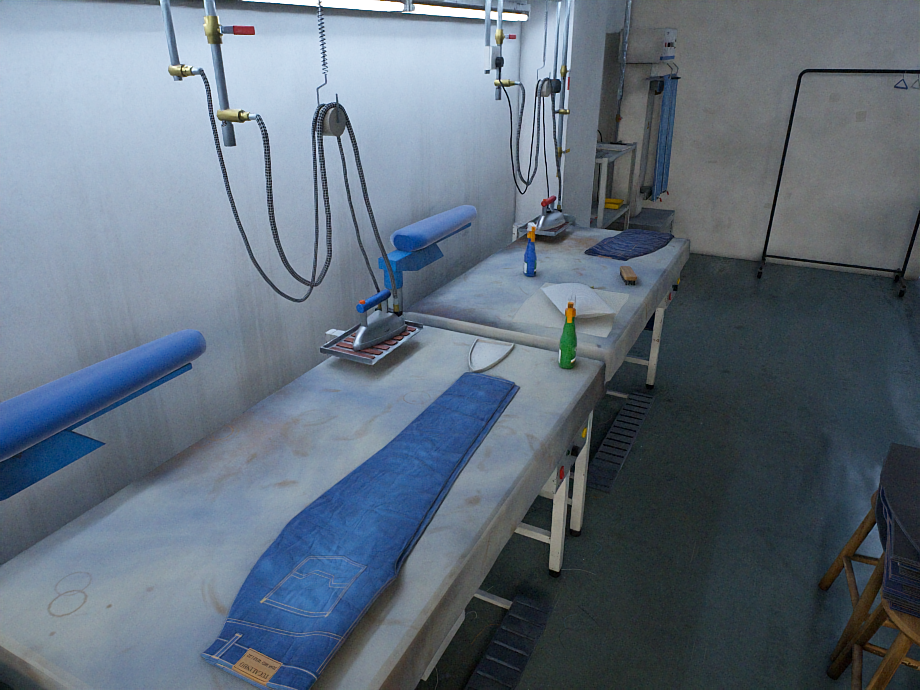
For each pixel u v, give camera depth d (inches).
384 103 102.33
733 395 140.31
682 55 213.91
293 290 91.30
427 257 101.80
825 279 209.23
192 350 62.59
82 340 64.44
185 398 77.55
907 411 134.03
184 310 74.96
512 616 82.53
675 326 174.75
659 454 120.19
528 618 82.28
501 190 149.58
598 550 97.42
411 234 96.83
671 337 168.19
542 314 93.87
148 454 74.25
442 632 47.34
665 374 149.34
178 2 66.91
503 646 78.36
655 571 93.52
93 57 60.18
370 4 88.51
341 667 40.71
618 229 215.32
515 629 80.74
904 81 179.15
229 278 80.20
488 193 143.52
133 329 69.39
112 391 54.94
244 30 58.62
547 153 150.28
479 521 53.13
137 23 63.38
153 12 64.65
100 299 65.34
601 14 153.03
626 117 208.13
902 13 184.99
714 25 206.69
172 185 70.36
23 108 55.67
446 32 114.97
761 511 105.47
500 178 147.80
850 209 208.66
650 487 111.24
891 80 191.72
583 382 74.95
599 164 206.47
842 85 197.49
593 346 84.28
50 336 61.49
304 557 48.84
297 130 86.00
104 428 68.52
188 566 48.65
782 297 194.50
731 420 130.99
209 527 52.58
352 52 93.06
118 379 55.74
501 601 84.80
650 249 122.35
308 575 47.20
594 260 117.37
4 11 53.05
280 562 48.38
